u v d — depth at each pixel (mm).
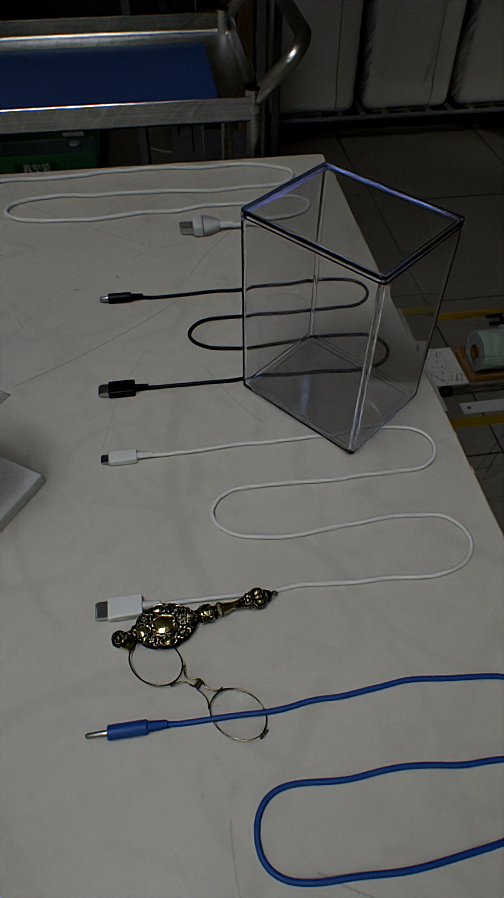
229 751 381
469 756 380
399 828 355
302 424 555
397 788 369
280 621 436
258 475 518
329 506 499
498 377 1691
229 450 536
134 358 611
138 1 2469
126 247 736
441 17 2289
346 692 401
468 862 345
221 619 436
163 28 1093
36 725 390
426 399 576
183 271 705
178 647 423
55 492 506
